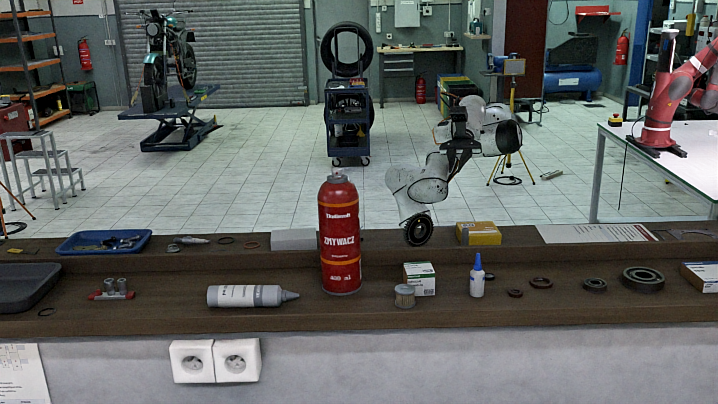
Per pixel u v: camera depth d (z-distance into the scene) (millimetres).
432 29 9710
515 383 1157
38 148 7817
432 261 1079
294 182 6115
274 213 5290
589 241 1153
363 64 7040
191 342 1091
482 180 5988
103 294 999
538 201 5371
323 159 6897
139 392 1168
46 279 1003
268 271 1075
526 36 7842
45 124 9271
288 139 7860
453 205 5341
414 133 7959
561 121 8362
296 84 9923
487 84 7784
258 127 8597
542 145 7188
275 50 9765
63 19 9691
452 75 9372
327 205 935
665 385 1156
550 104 9523
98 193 5974
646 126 3401
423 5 9588
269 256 1077
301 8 9516
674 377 1150
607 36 9730
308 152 7210
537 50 7900
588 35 9359
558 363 1141
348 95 7136
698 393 1162
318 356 1139
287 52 9772
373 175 6257
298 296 950
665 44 3239
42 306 979
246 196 5748
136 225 5120
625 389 1160
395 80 9983
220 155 7204
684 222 1229
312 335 962
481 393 1165
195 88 8542
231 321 935
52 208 5595
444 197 2074
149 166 6844
